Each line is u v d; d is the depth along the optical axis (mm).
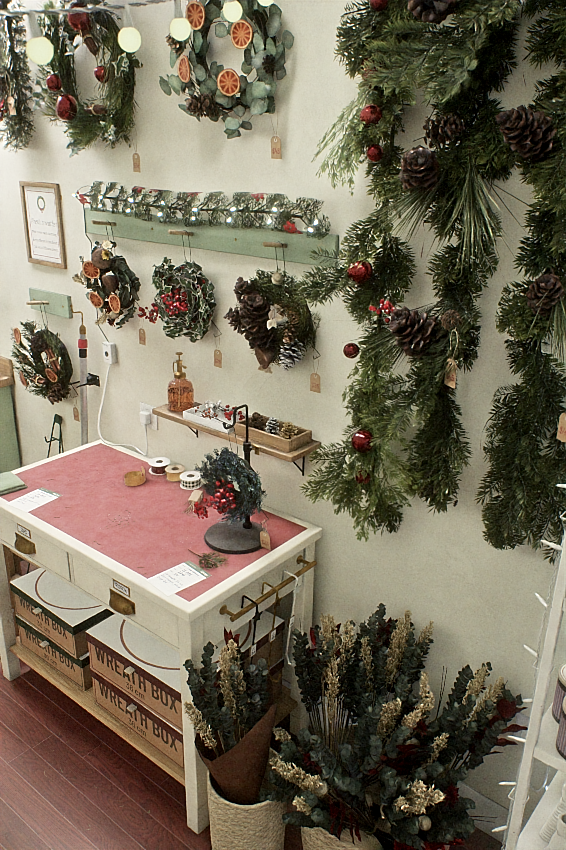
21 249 2705
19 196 2620
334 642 1831
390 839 1932
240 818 1742
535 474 1516
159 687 1971
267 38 1719
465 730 1691
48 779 2159
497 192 1517
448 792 1610
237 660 1773
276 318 1862
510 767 1909
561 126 1286
